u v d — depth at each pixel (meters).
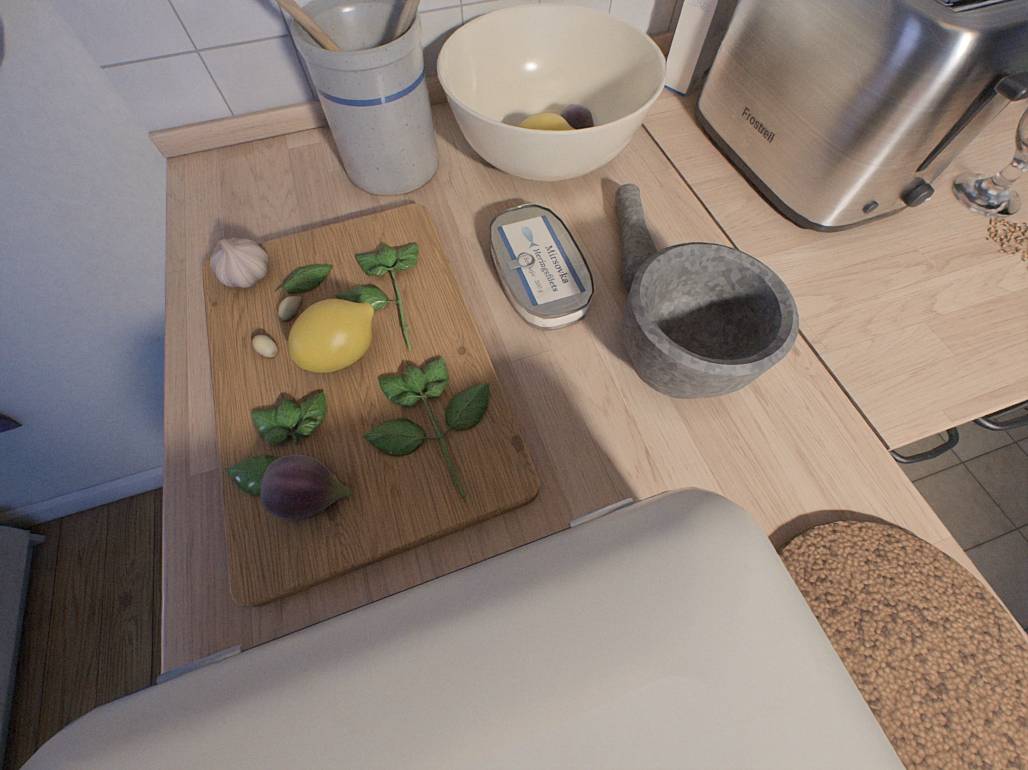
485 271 0.468
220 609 0.326
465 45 0.499
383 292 0.427
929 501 1.249
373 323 0.415
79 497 1.181
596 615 0.190
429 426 0.368
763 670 0.181
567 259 0.446
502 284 0.456
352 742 0.170
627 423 0.391
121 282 0.694
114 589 1.154
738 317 0.387
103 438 1.017
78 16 0.428
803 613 0.201
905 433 0.386
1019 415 1.365
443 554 0.342
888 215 0.489
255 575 0.317
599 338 0.430
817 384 0.407
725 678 0.178
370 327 0.373
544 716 0.172
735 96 0.503
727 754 0.167
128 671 1.072
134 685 1.060
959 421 0.390
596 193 0.521
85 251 0.634
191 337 0.432
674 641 0.184
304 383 0.387
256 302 0.426
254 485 0.340
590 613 0.191
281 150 0.557
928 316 0.441
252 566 0.320
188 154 0.555
